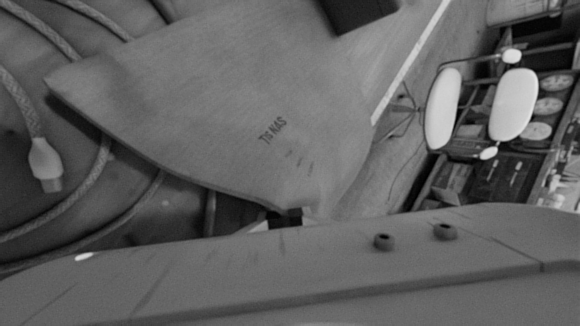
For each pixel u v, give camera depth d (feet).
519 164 5.320
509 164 5.457
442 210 0.264
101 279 0.196
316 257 0.193
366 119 0.813
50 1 0.332
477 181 5.717
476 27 7.560
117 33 0.374
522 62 8.048
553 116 5.448
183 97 0.401
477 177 5.769
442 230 0.200
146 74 0.361
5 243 0.361
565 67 7.661
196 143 0.386
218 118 0.447
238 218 0.610
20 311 0.165
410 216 0.254
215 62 0.455
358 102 0.770
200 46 0.429
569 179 6.088
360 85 0.779
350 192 5.440
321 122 0.681
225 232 0.596
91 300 0.169
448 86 3.643
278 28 0.538
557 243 0.174
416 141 6.871
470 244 0.186
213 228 0.527
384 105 0.888
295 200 0.460
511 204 0.251
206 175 0.350
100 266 0.219
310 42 0.601
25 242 0.374
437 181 6.929
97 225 0.427
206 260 0.208
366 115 0.809
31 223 0.363
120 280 0.191
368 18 0.549
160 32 0.379
